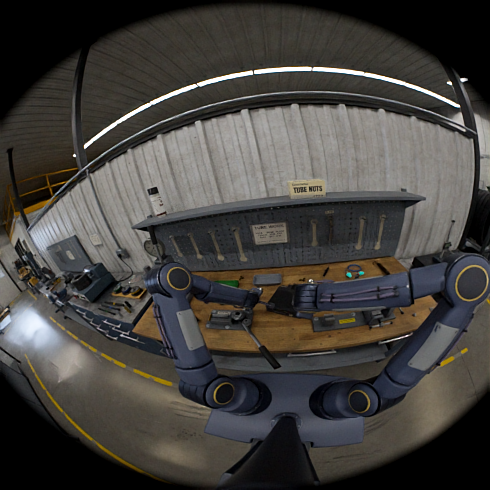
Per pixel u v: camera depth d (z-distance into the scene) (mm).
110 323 846
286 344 589
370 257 992
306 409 262
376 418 386
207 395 222
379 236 896
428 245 900
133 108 2163
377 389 158
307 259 1057
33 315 1616
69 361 916
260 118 657
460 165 474
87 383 718
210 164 820
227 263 1147
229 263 1145
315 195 693
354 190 804
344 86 2147
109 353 1226
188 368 261
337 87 2278
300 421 222
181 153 805
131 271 1455
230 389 265
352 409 163
